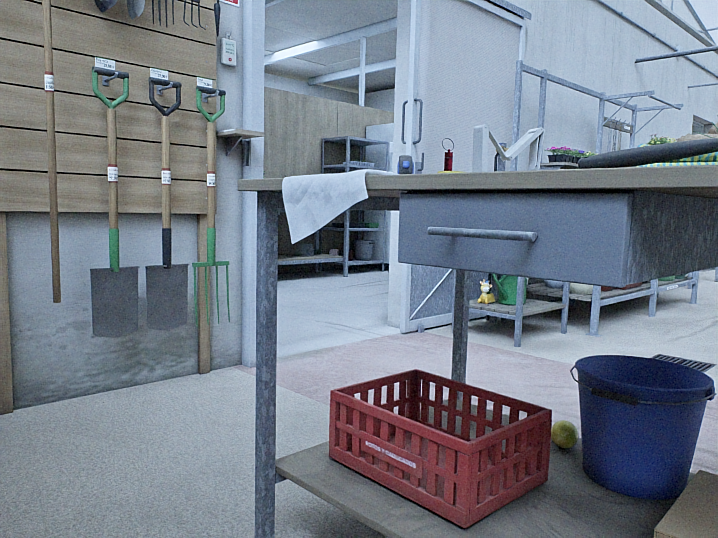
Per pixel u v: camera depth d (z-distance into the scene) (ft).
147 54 7.683
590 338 12.053
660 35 20.678
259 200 4.080
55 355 7.372
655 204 2.426
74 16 7.016
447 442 3.548
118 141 7.526
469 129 12.916
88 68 7.184
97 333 7.383
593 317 12.300
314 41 25.982
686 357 10.643
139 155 7.737
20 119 6.717
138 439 6.321
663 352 10.986
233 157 8.916
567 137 16.485
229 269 9.057
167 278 7.981
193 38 8.116
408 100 11.466
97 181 7.389
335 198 3.286
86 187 7.302
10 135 6.662
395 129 12.299
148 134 7.796
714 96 25.856
